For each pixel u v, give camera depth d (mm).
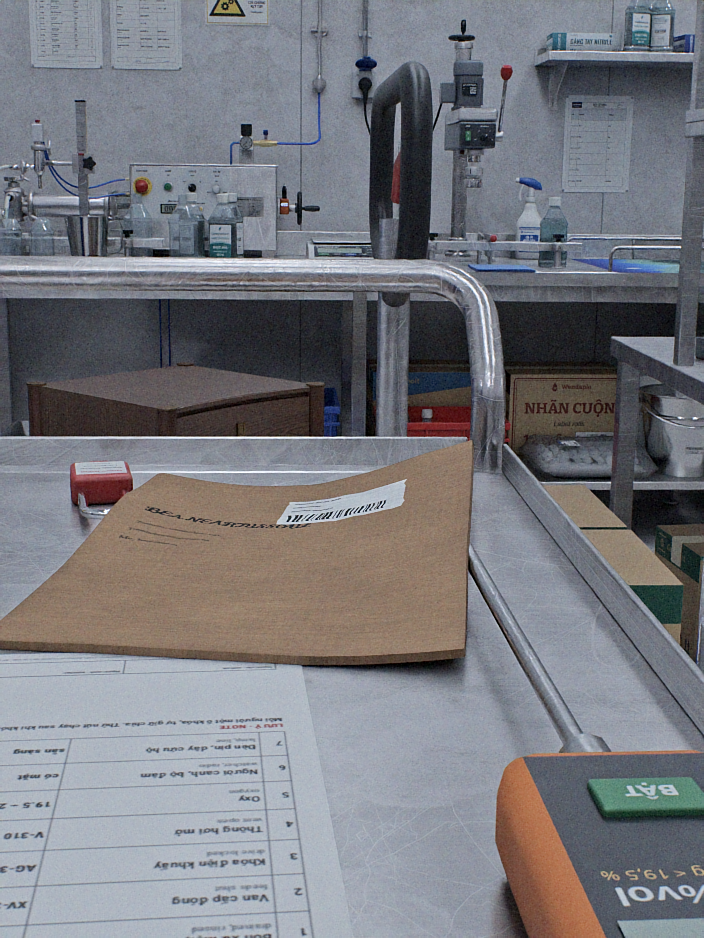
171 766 448
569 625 597
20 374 4455
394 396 1350
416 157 1115
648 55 4110
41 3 4193
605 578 621
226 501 796
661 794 346
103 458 913
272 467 913
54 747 462
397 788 436
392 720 490
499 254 4394
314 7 4247
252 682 524
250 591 626
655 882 307
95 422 2897
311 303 4460
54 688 515
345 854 393
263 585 635
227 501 796
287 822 410
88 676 528
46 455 910
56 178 3937
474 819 415
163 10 4219
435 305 4486
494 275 3725
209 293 3727
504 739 475
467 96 3962
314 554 680
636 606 567
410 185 1121
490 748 467
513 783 366
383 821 413
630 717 495
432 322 4498
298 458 921
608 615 611
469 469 757
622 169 4417
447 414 4203
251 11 4236
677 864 315
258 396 2963
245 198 4046
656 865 315
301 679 527
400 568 628
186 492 804
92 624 578
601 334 4542
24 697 506
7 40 4215
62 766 447
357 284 947
